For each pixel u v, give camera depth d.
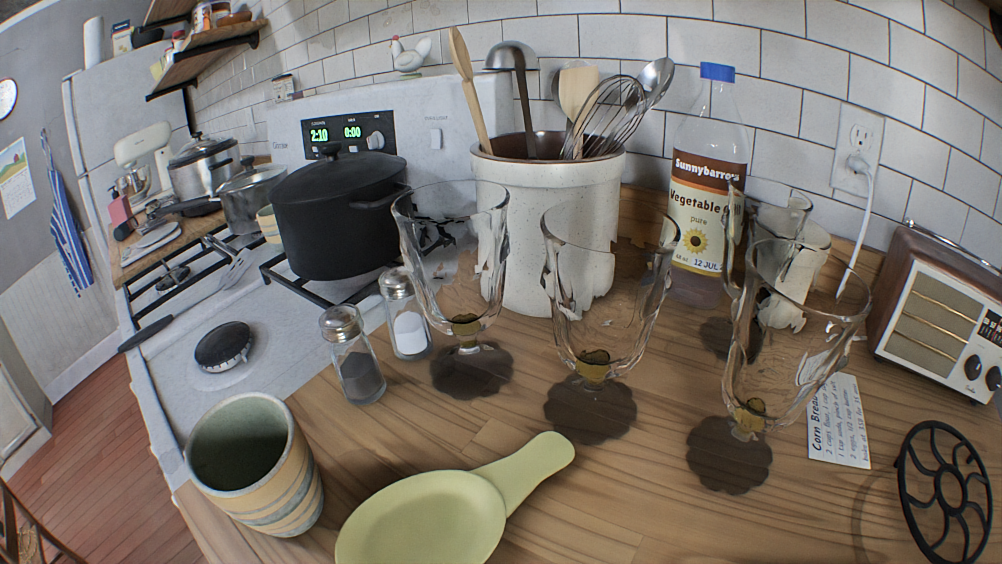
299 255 0.502
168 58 0.880
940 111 0.203
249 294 0.576
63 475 0.824
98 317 1.586
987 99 0.127
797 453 0.236
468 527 0.222
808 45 0.297
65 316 1.330
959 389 0.192
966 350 0.181
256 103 1.004
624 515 0.228
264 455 0.241
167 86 1.104
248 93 1.010
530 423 0.308
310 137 0.783
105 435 1.144
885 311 0.273
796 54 0.314
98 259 1.542
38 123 0.863
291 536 0.203
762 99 0.371
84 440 1.067
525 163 0.337
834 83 0.299
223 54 0.987
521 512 0.239
